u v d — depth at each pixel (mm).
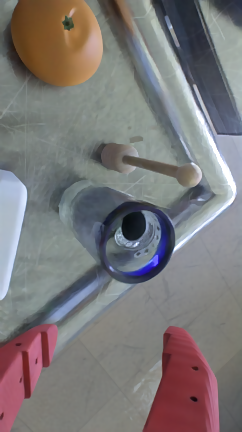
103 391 1427
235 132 306
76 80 217
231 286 1571
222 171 294
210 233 1460
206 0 254
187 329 1529
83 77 217
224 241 1498
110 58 257
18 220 189
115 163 249
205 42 270
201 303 1527
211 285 1526
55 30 192
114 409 1468
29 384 101
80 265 285
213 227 1459
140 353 1459
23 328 279
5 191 185
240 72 278
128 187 286
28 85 240
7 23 228
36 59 203
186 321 1517
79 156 264
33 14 193
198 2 253
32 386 102
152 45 247
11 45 231
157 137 285
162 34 247
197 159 286
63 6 193
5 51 231
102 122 265
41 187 258
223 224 1475
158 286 1419
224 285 1555
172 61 255
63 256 277
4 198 184
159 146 288
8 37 230
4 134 241
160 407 77
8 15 227
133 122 274
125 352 1428
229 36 267
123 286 282
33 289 274
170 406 78
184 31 281
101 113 263
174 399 80
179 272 1444
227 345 1641
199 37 272
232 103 287
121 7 239
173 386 83
